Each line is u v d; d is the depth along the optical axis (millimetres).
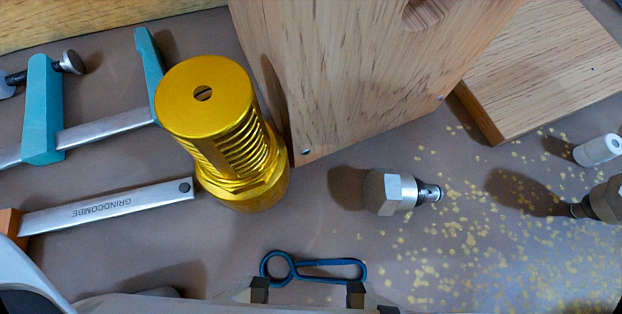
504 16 155
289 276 204
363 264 208
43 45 289
